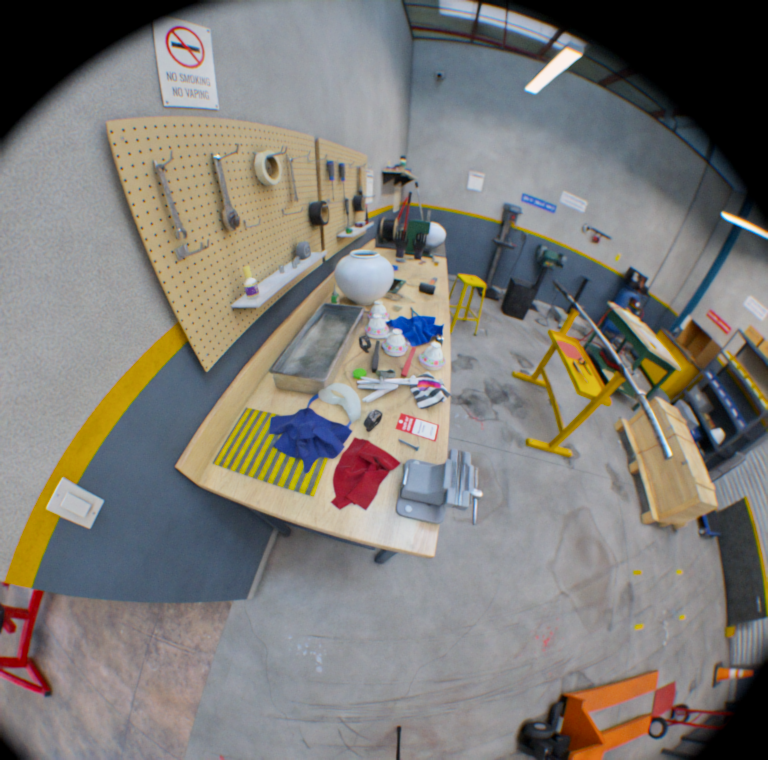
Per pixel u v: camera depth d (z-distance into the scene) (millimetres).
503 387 2141
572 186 1624
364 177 1136
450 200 2572
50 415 220
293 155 509
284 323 920
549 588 1153
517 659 934
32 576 169
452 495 496
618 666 715
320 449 680
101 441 334
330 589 1236
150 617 1025
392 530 576
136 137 126
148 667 831
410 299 1257
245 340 737
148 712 644
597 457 1691
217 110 213
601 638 879
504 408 1988
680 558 1011
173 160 219
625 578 1074
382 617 1148
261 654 1004
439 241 1885
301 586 1241
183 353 504
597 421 1938
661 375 2154
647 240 1522
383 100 863
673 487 1094
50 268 145
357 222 1230
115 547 376
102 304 264
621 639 825
